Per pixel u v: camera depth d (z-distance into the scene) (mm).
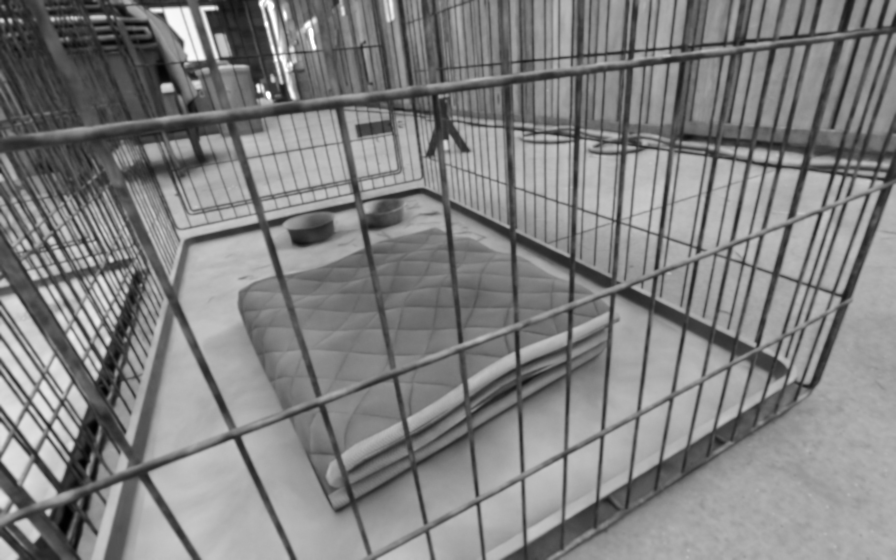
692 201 1186
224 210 1589
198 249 1177
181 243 1154
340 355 521
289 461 489
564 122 2571
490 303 581
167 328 770
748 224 1007
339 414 430
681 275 820
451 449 482
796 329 417
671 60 220
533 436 488
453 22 3320
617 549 384
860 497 405
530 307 559
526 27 2618
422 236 864
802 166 458
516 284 237
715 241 941
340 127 164
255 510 437
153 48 2040
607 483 397
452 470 457
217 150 3176
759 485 425
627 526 402
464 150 2164
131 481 468
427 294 606
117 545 403
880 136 1310
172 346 736
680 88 238
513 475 445
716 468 447
